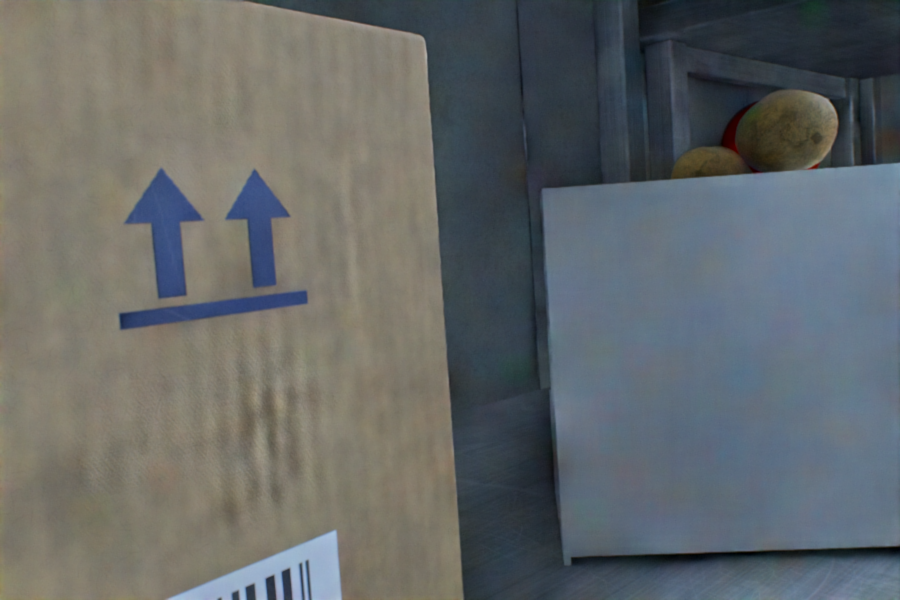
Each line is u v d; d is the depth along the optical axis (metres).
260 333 0.213
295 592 0.222
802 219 0.439
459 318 0.981
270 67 0.216
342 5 0.857
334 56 0.232
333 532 0.231
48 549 0.174
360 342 0.239
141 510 0.189
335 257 0.232
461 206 0.982
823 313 0.442
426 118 0.260
